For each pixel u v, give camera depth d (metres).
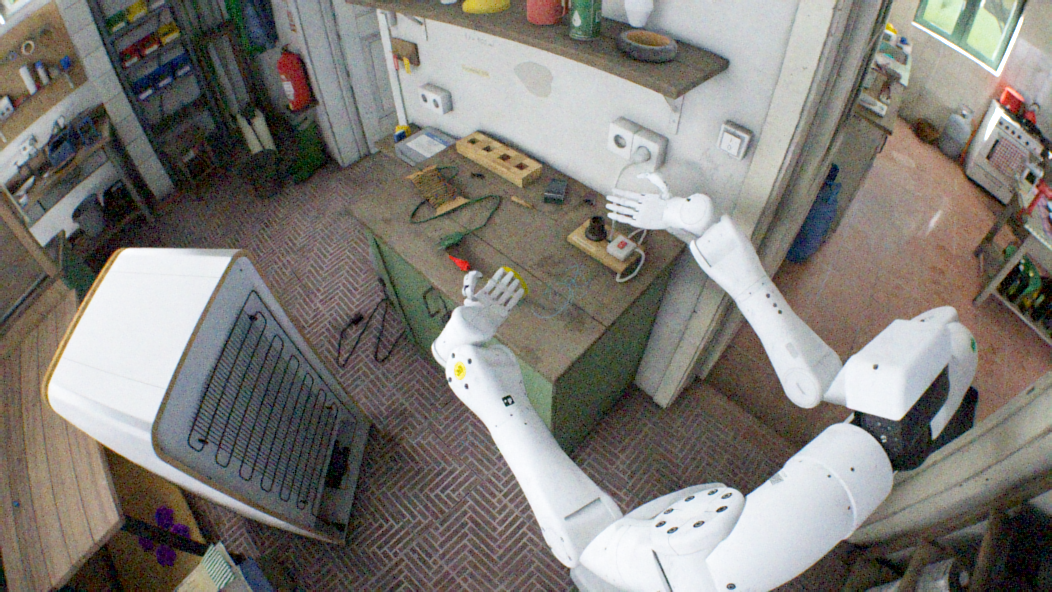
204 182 2.943
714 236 0.792
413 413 1.846
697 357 1.514
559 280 1.144
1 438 0.796
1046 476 0.565
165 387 0.690
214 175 2.990
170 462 0.679
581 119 1.221
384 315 2.147
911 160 3.198
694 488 1.293
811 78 0.699
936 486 0.989
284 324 1.199
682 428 1.800
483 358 0.694
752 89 0.818
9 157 1.636
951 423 1.685
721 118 0.917
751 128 0.879
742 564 0.304
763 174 0.916
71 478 0.788
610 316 1.077
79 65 1.834
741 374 1.947
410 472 1.687
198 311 0.805
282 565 1.395
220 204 2.749
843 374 0.630
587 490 0.591
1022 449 0.665
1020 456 0.674
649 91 1.006
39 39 1.432
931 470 1.078
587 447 1.761
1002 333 2.020
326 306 2.187
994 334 2.019
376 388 1.913
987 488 0.805
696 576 0.326
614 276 1.152
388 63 1.696
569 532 0.541
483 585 1.423
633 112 1.082
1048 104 2.254
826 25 0.610
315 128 2.716
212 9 2.495
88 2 1.579
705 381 1.932
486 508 1.607
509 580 1.437
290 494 1.177
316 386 1.411
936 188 2.959
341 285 2.271
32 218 1.702
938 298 2.208
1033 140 2.312
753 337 2.068
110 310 0.804
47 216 2.144
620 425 1.817
